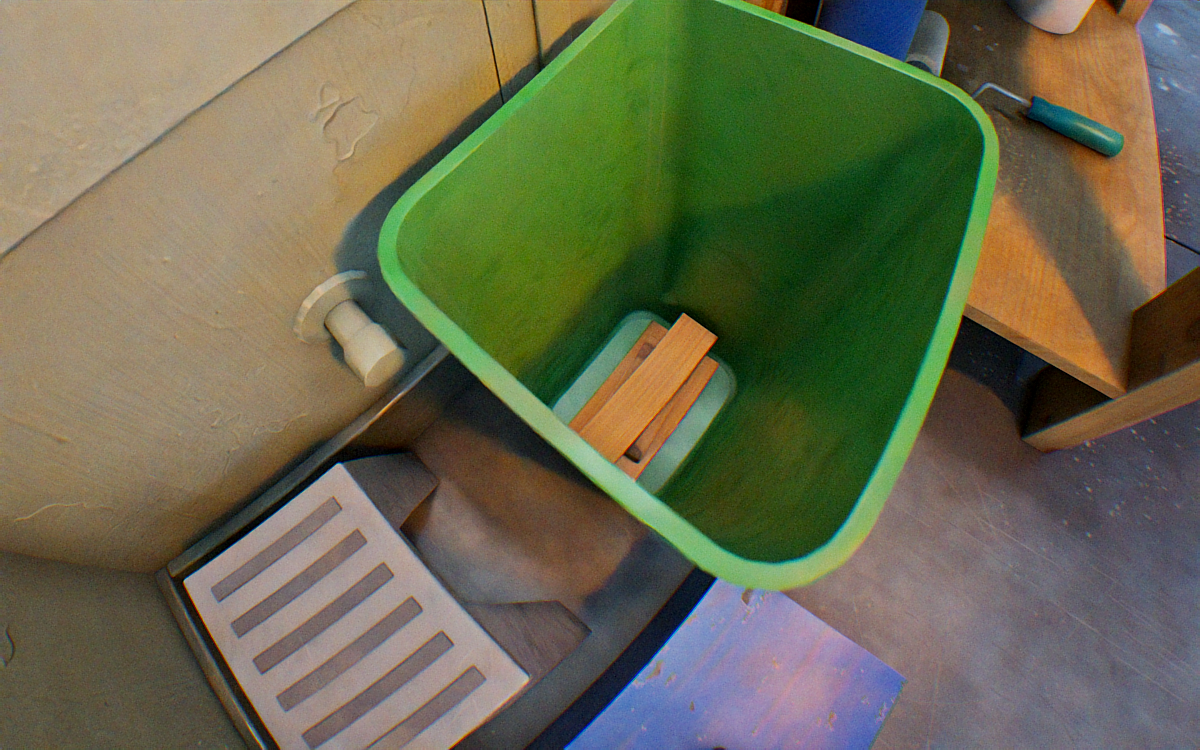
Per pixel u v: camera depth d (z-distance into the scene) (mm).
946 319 139
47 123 182
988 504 263
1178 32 474
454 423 519
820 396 218
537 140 311
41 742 128
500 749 256
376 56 289
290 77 257
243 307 294
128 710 187
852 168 279
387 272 233
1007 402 318
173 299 258
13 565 224
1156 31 499
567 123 327
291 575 273
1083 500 215
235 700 250
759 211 360
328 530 296
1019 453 279
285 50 250
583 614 339
